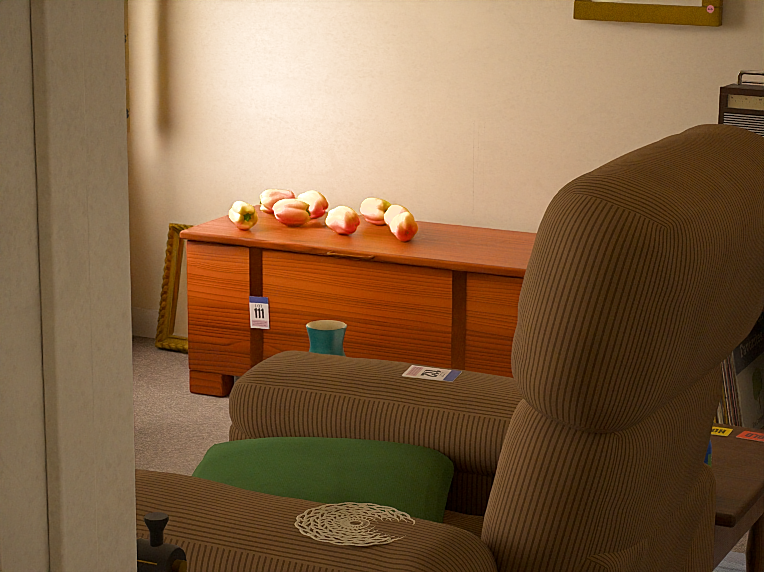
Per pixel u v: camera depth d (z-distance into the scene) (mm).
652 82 5168
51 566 1016
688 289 2421
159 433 5093
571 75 5263
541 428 2542
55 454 1000
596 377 2413
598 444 2520
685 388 2605
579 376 2415
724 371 4774
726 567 4193
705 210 2461
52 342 986
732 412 4789
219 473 2967
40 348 990
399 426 3190
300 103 5642
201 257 5339
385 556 2492
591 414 2441
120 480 1072
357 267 5133
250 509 2633
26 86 955
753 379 4884
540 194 5374
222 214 5835
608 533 2570
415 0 5417
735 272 2573
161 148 5881
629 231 2371
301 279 5215
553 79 5287
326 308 5200
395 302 5105
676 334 2441
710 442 3373
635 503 2594
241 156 5765
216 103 5764
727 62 5069
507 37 5320
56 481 1003
